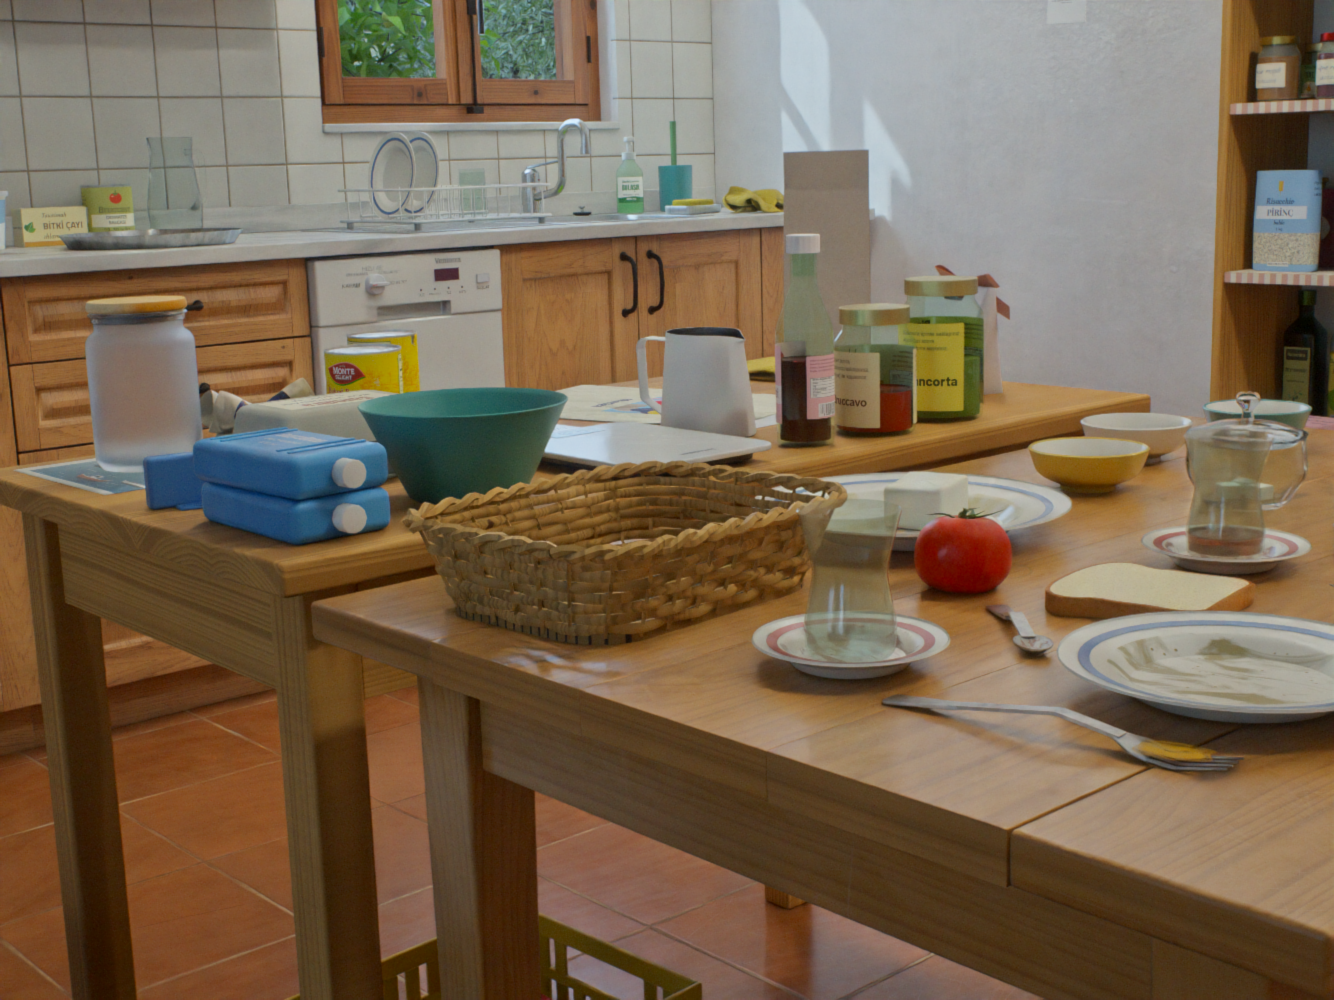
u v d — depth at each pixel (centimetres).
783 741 88.1
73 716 166.7
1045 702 93.2
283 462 126.9
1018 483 142.4
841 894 93.3
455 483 139.5
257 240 345.6
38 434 305.3
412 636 110.5
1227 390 342.3
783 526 114.0
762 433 174.2
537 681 100.8
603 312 389.2
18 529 305.0
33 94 354.6
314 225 399.4
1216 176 370.0
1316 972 65.5
